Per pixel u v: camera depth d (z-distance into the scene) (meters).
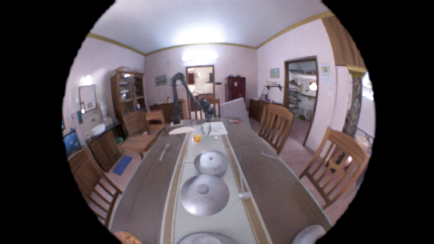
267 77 2.603
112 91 1.045
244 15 0.989
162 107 2.671
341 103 0.434
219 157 0.383
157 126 0.982
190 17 1.031
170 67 2.634
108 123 0.960
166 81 2.786
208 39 2.263
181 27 1.355
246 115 1.716
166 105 2.670
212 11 0.913
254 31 1.600
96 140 0.451
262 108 2.609
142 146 0.535
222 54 2.741
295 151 1.329
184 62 2.663
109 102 1.024
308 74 2.406
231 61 2.877
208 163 0.346
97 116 0.640
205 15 1.037
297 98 3.674
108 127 0.900
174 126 0.906
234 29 1.649
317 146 0.989
